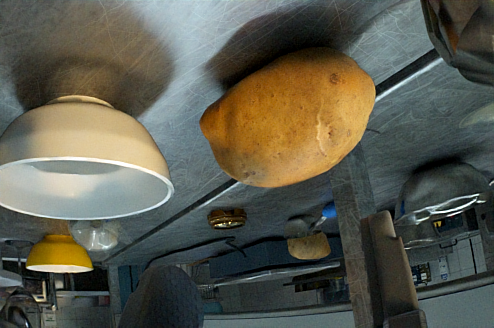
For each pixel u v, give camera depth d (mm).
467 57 89
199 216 611
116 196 306
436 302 250
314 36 215
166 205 524
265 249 891
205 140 336
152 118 284
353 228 330
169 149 344
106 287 4657
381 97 300
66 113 199
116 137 204
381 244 109
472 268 2751
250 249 943
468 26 78
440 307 246
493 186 679
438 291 251
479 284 222
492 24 72
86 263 631
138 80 233
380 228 115
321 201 626
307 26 205
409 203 491
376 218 119
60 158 180
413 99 308
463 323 226
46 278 1099
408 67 274
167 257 1060
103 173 305
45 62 195
